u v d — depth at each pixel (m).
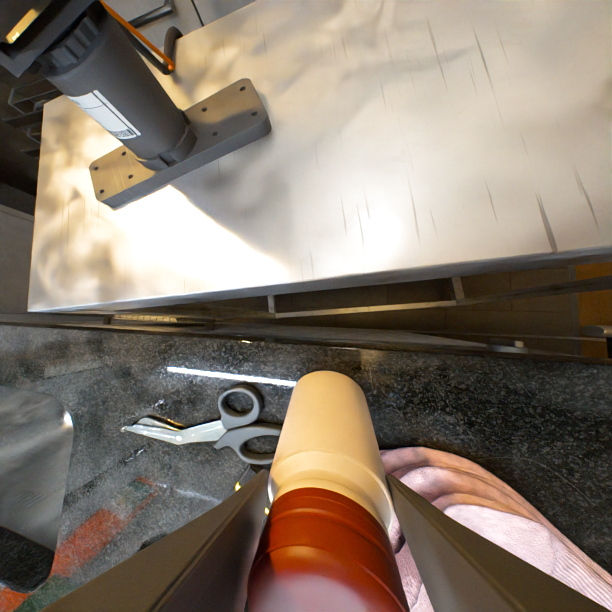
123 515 0.170
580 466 0.104
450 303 0.779
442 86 0.116
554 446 0.108
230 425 0.146
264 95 0.147
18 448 0.377
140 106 0.114
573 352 0.268
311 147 0.133
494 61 0.111
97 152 0.189
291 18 0.149
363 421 0.085
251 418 0.143
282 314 0.945
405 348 0.142
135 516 0.167
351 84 0.131
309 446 0.064
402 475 0.104
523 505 0.100
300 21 0.147
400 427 0.126
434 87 0.117
